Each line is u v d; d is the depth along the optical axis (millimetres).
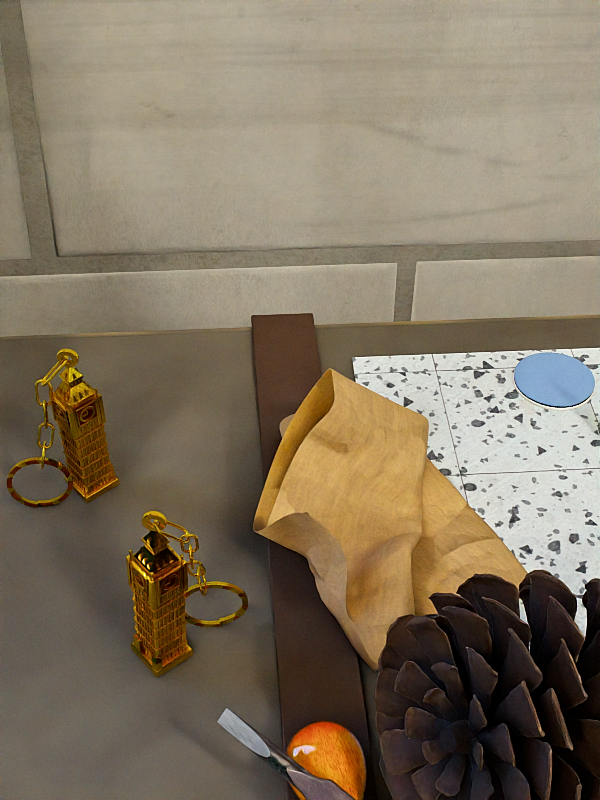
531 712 385
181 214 728
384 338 695
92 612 550
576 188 738
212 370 672
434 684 428
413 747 437
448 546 570
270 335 691
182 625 518
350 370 674
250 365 676
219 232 739
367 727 506
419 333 699
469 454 625
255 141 698
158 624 506
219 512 596
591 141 716
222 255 754
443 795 426
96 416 571
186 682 523
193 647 537
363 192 728
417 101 689
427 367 674
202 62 662
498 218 749
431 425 640
